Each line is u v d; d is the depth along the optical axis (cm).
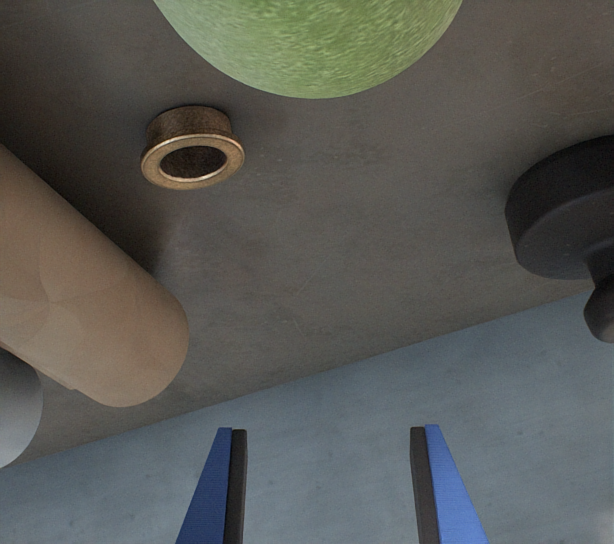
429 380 62.4
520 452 59.6
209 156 42.3
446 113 43.4
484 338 62.1
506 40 40.2
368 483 61.9
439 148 45.4
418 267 53.6
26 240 38.9
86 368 45.3
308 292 54.1
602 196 45.5
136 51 37.8
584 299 60.9
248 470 64.5
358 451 62.6
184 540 16.2
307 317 56.3
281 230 48.9
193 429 66.4
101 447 68.0
